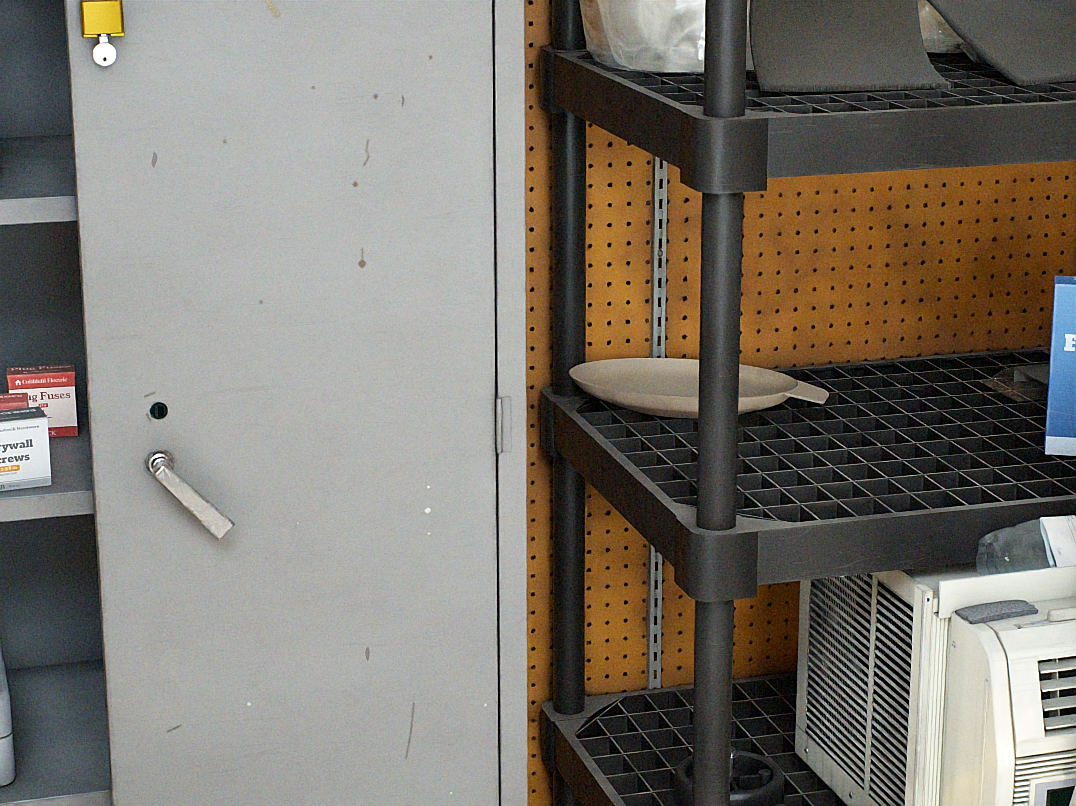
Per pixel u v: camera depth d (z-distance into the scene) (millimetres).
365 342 2388
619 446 2707
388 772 2527
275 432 2387
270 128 2301
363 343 2388
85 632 2839
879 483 2560
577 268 2835
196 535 2393
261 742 2475
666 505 2471
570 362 2866
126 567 2381
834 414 2804
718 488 2379
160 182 2285
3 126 2650
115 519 2364
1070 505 2491
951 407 2880
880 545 2438
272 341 2360
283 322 2358
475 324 2416
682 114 2311
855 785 2687
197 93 2272
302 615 2449
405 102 2332
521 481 2479
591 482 2730
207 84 2272
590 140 2870
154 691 2426
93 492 2366
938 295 3063
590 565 3026
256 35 2273
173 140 2277
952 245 3049
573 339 2858
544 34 2817
